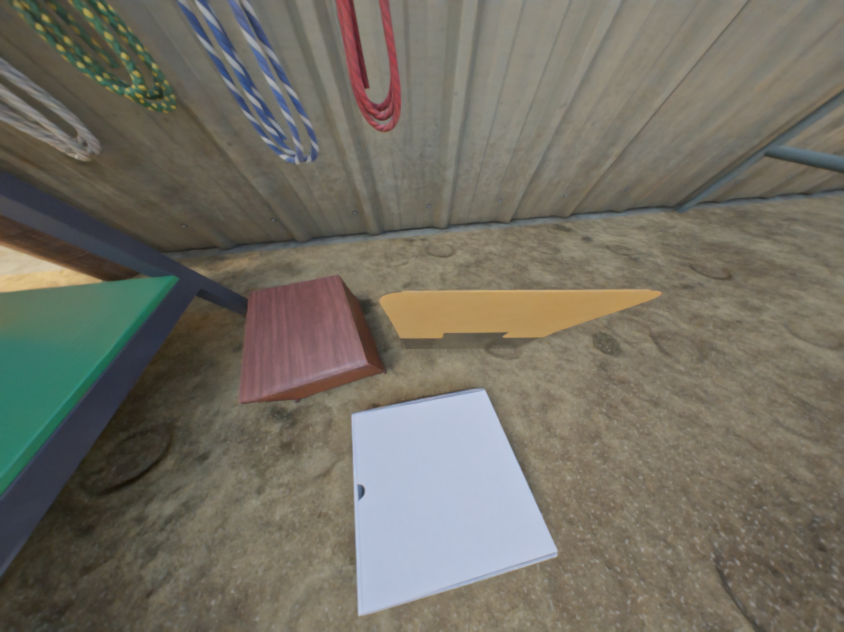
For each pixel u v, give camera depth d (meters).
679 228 0.854
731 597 0.266
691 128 0.648
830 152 0.834
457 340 0.412
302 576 0.279
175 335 0.530
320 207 0.694
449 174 0.635
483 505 0.272
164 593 0.271
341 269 0.697
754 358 0.479
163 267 0.353
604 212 0.948
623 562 0.285
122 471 0.353
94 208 0.580
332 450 0.370
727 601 0.264
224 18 0.344
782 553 0.289
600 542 0.297
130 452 0.370
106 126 0.437
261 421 0.401
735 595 0.267
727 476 0.343
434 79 0.451
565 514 0.315
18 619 0.259
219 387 0.444
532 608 0.261
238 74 0.335
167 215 0.636
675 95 0.555
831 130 0.716
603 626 0.253
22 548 0.297
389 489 0.282
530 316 0.258
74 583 0.276
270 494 0.332
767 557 0.287
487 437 0.321
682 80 0.525
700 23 0.436
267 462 0.359
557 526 0.307
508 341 0.422
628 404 0.416
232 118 0.457
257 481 0.343
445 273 0.680
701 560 0.285
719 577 0.276
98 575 0.280
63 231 0.263
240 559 0.289
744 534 0.301
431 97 0.478
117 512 0.320
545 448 0.370
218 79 0.403
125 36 0.296
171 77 0.377
